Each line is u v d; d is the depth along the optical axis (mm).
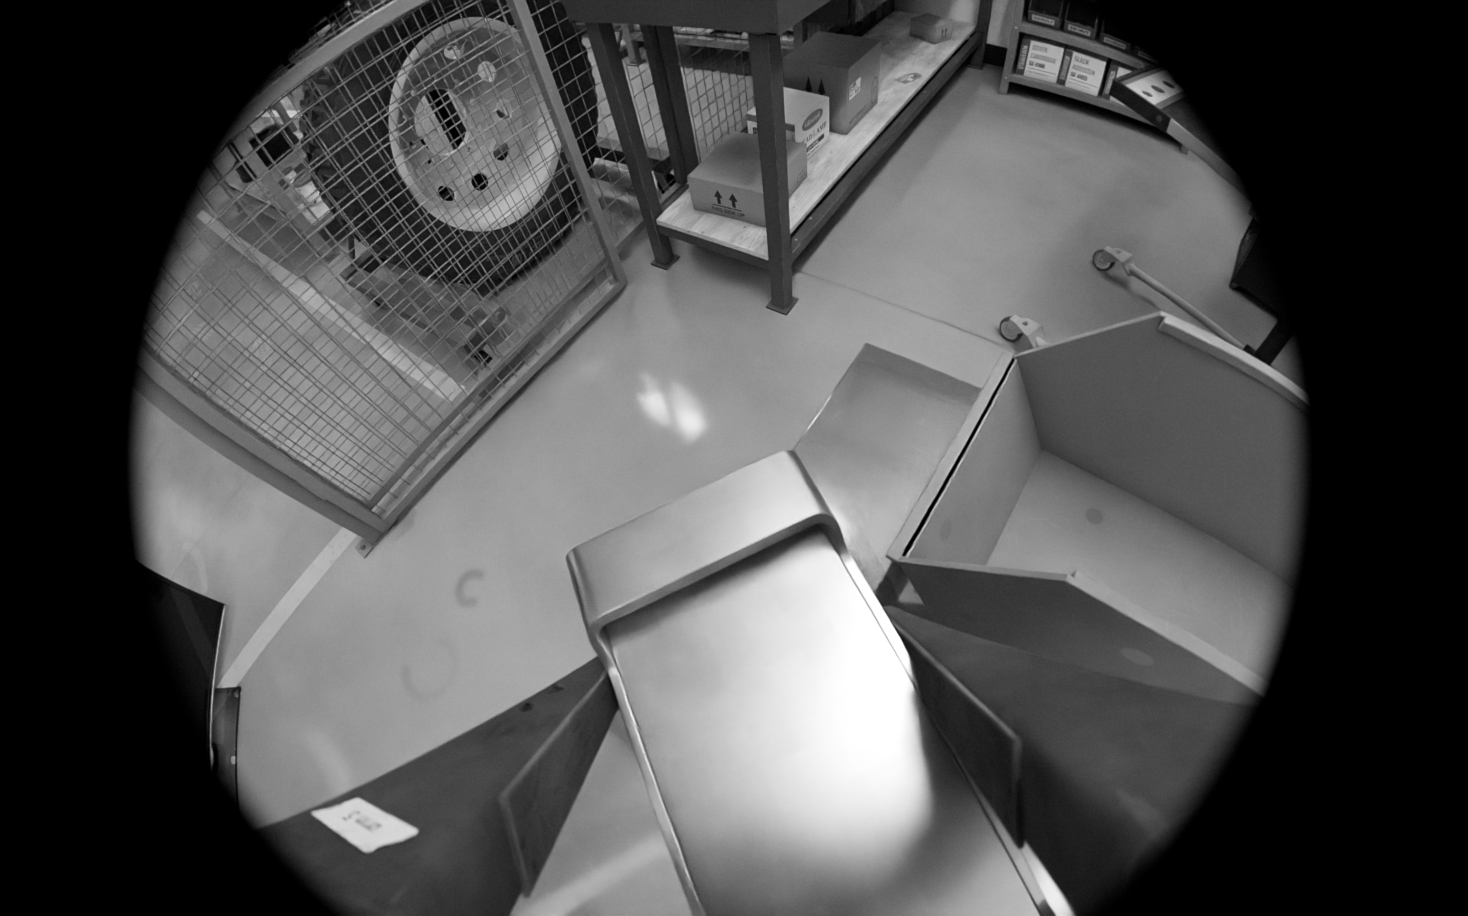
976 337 1528
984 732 76
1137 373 229
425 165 1673
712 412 1533
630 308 1804
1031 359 265
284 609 1416
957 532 254
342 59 1103
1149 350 216
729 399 1548
